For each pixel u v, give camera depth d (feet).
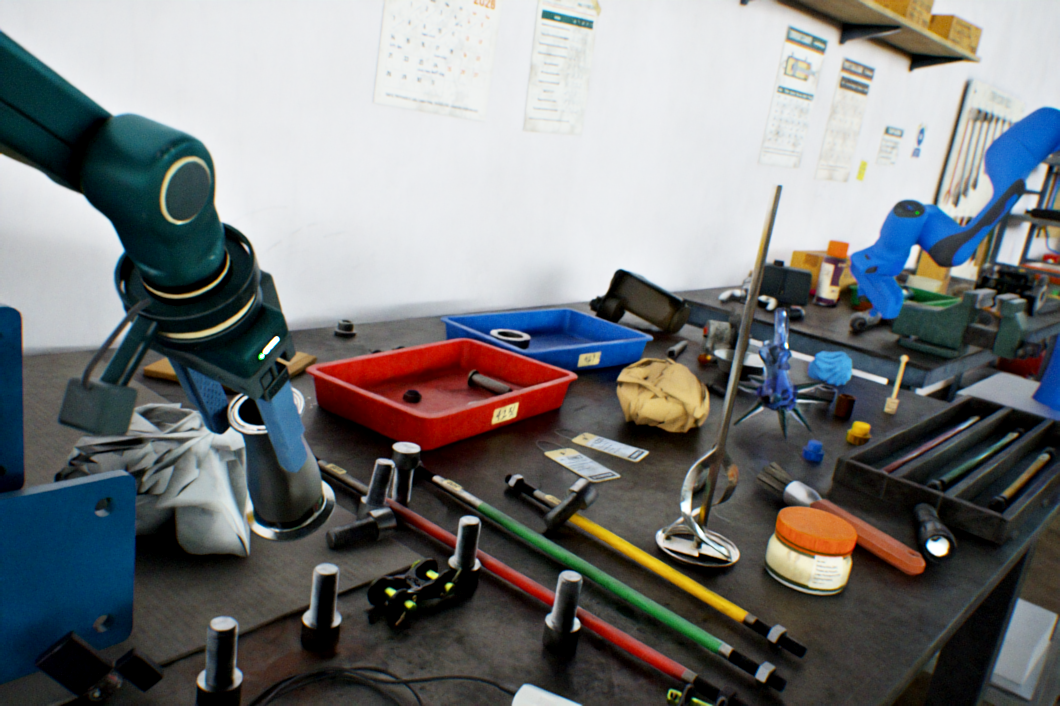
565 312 5.959
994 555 3.446
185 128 4.532
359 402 3.776
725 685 2.367
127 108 4.289
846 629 2.740
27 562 1.929
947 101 12.816
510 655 2.361
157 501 2.421
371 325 5.511
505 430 4.028
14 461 2.023
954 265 6.781
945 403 5.652
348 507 3.064
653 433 4.279
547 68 6.380
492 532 3.035
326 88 5.079
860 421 4.982
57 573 1.988
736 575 2.983
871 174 11.496
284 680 2.116
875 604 2.923
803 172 9.996
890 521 3.630
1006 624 5.281
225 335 1.473
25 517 1.896
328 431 3.714
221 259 1.422
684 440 4.244
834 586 2.917
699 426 4.484
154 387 3.926
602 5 6.636
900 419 5.139
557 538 3.060
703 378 5.405
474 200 6.234
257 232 5.020
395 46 5.339
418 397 4.181
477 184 6.210
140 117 1.263
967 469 4.320
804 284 8.554
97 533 2.033
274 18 4.717
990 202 6.640
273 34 4.740
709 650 2.494
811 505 3.509
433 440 3.637
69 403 1.328
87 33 4.059
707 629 2.626
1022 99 15.640
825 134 10.113
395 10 5.263
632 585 2.817
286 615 2.386
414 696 2.143
